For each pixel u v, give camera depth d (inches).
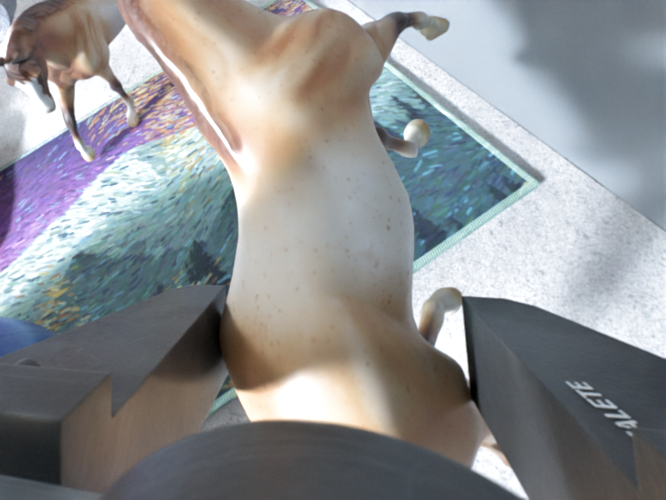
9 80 9.75
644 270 9.15
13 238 14.02
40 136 16.51
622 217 9.79
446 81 12.95
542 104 10.49
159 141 14.55
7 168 15.84
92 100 16.80
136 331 3.94
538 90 10.36
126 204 13.53
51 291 12.59
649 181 9.08
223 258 11.70
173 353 3.57
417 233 10.67
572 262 9.59
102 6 12.44
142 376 3.09
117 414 2.66
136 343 3.67
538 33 9.47
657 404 2.56
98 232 13.25
